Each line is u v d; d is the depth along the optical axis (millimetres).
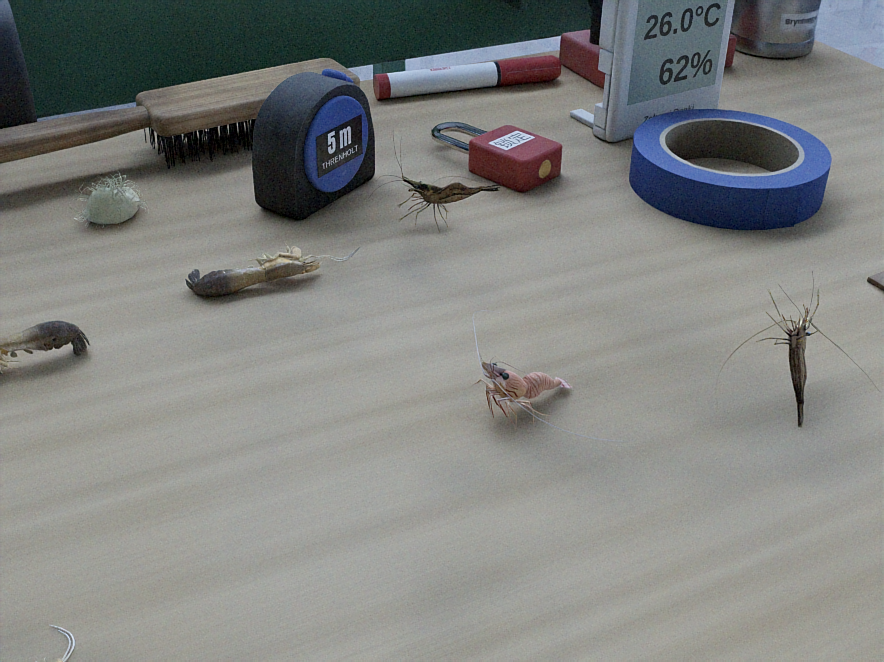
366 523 369
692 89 663
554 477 390
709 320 482
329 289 501
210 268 516
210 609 335
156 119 594
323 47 855
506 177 592
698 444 407
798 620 333
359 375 443
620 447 405
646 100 645
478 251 534
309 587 343
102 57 778
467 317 482
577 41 745
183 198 581
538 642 325
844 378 445
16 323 473
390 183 599
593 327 476
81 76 778
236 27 813
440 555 356
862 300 498
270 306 488
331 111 543
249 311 484
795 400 431
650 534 365
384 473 391
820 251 539
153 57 796
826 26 3503
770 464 397
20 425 412
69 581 343
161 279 507
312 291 499
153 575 346
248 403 426
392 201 580
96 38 769
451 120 679
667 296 499
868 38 3403
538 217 566
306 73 560
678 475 392
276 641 324
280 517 370
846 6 3711
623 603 339
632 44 617
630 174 602
